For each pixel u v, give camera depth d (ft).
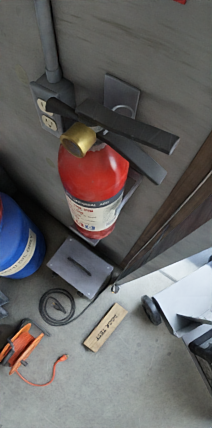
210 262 4.368
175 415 3.811
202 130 0.842
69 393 3.967
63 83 1.066
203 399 3.902
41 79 1.076
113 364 4.165
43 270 4.697
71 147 0.924
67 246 3.760
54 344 4.264
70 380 4.051
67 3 0.677
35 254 4.094
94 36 0.762
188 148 0.976
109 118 0.803
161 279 4.676
